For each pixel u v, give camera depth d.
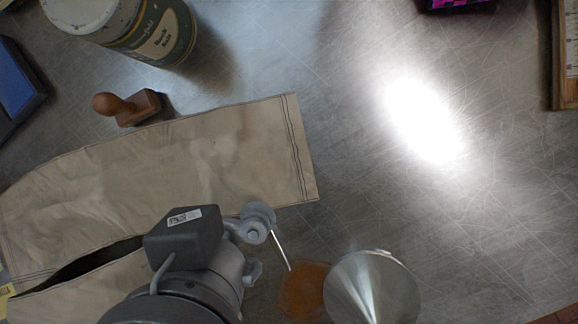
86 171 0.362
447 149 0.266
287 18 0.287
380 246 0.290
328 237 0.302
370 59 0.273
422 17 0.259
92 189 0.351
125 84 0.339
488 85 0.253
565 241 0.252
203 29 0.309
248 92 0.305
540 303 0.262
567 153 0.245
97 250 0.377
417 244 0.281
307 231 0.306
